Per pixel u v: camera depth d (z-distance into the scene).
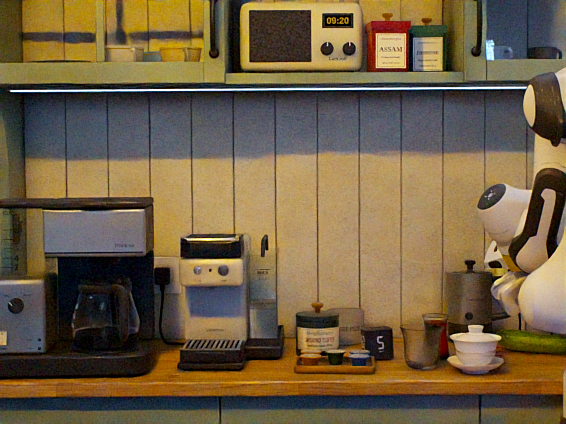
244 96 2.494
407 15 2.482
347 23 2.289
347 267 2.516
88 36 2.487
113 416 2.088
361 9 2.308
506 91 2.492
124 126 2.498
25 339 2.101
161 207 2.509
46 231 2.069
